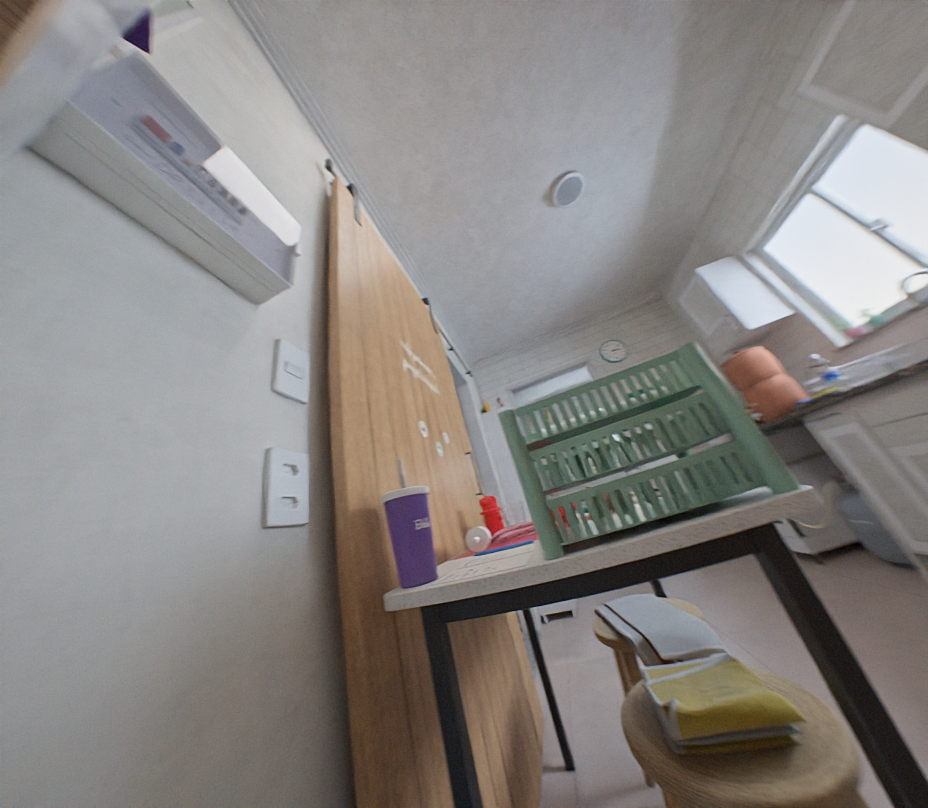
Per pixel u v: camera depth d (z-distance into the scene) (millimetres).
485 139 1368
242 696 267
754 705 307
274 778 259
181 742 212
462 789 304
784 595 281
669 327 2764
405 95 1143
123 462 252
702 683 389
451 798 392
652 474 351
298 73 1001
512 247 2025
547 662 1395
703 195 1898
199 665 246
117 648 202
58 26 119
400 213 1619
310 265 737
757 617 1192
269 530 374
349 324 692
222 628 277
